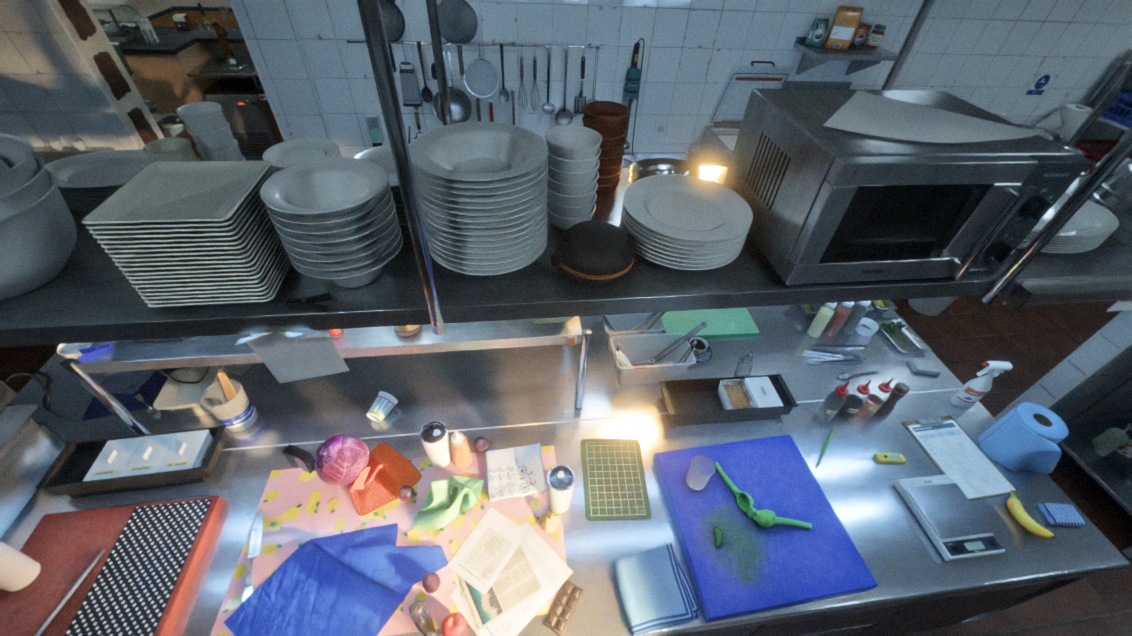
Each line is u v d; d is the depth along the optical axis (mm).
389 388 1818
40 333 815
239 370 1845
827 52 2730
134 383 1770
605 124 1123
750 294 981
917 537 1492
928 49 3034
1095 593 2165
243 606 1255
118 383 1766
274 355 959
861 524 1514
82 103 2626
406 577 1328
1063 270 1098
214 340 1415
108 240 744
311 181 860
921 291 1047
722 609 1269
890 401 1791
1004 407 2956
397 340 1453
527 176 806
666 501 1534
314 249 803
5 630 1159
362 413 1728
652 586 1330
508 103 2926
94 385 1383
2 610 1189
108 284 894
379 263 878
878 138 856
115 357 1348
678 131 3200
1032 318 3626
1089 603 2132
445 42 2617
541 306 927
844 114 940
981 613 1947
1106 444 2429
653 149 3268
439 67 1133
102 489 1442
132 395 1730
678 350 1944
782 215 953
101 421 1649
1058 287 1075
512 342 1496
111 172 1091
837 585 1329
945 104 1028
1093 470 2394
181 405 1597
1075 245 1097
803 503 1505
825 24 2746
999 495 1610
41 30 2379
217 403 1542
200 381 1634
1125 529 2401
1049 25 3028
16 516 1395
